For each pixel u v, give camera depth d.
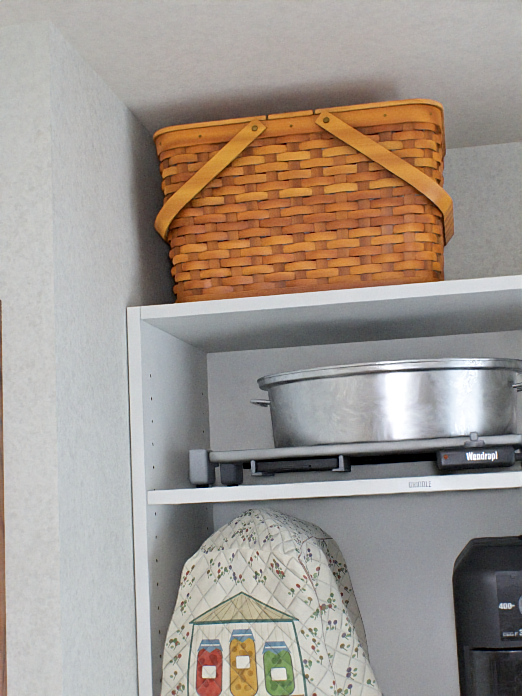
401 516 1.712
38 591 1.148
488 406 1.453
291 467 1.426
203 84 1.455
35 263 1.199
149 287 1.570
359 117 1.425
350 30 1.307
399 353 1.747
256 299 1.414
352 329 1.624
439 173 1.434
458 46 1.370
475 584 1.357
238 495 1.387
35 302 1.193
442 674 1.668
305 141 1.439
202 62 1.381
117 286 1.419
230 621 1.329
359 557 1.716
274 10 1.242
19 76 1.233
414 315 1.520
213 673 1.321
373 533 1.717
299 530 1.504
